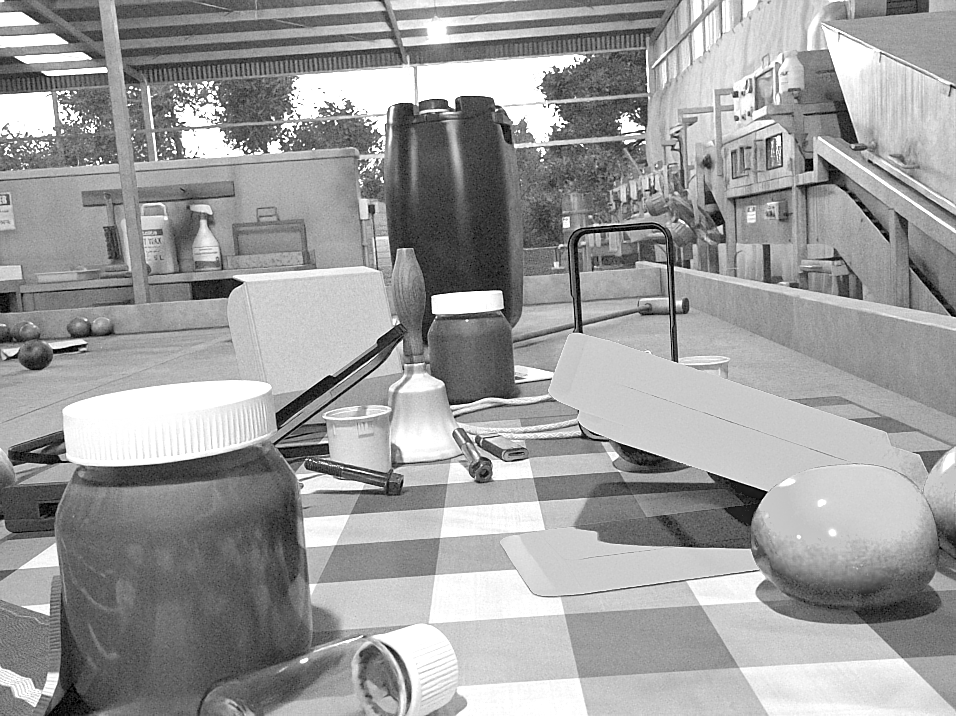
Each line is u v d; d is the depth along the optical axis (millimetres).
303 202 3830
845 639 353
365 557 485
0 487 618
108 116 27417
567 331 1598
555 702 320
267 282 812
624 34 14491
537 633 376
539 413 860
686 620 379
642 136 14580
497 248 1459
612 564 444
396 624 396
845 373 960
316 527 545
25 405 1167
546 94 23593
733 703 311
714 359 816
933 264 2702
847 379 922
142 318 2356
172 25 12260
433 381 714
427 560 473
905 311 855
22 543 559
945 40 2902
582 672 340
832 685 319
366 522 548
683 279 1988
